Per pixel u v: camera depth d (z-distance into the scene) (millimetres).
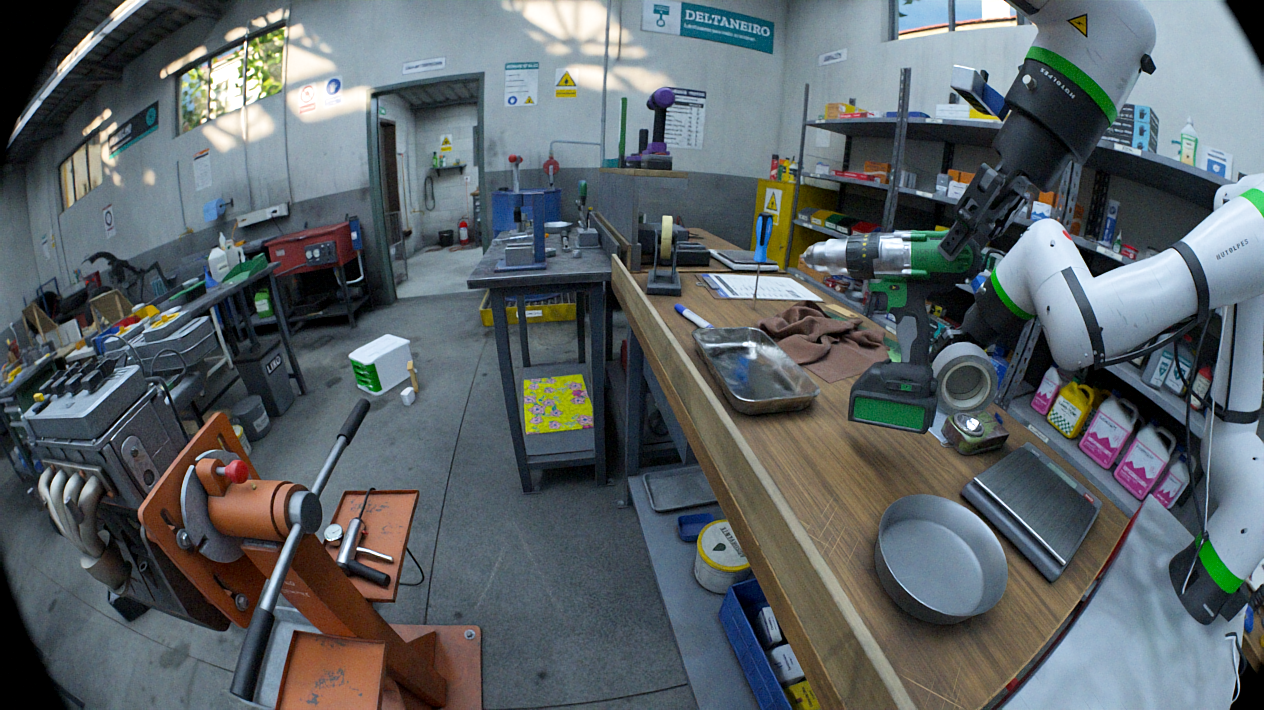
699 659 811
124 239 1725
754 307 901
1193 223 471
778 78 3198
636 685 870
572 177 3308
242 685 158
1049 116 174
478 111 2793
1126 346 249
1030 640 196
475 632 948
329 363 2318
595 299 1198
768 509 320
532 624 1016
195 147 1836
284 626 759
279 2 1524
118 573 173
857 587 289
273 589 269
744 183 3695
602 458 1508
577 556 1267
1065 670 177
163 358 366
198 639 540
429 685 682
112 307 817
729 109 3286
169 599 267
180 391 382
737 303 937
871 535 340
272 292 1602
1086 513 276
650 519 1232
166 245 2101
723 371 629
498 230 2815
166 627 485
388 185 4557
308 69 2046
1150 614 166
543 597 1108
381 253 3138
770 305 942
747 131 3430
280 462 1412
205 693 403
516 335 2843
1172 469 554
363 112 2465
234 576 336
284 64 1909
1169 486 555
